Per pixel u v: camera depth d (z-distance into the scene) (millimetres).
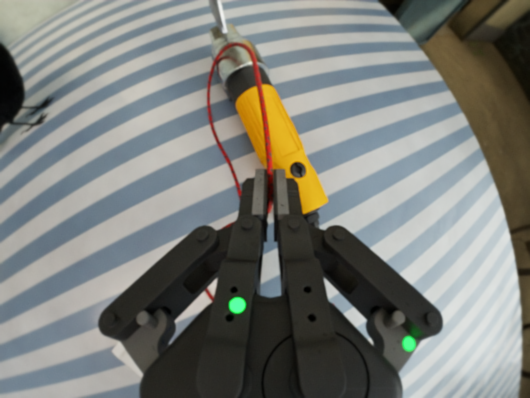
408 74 253
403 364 52
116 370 147
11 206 148
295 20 236
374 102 231
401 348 56
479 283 223
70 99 176
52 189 161
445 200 228
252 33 221
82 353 143
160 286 66
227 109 200
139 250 170
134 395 145
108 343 151
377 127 225
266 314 61
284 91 213
